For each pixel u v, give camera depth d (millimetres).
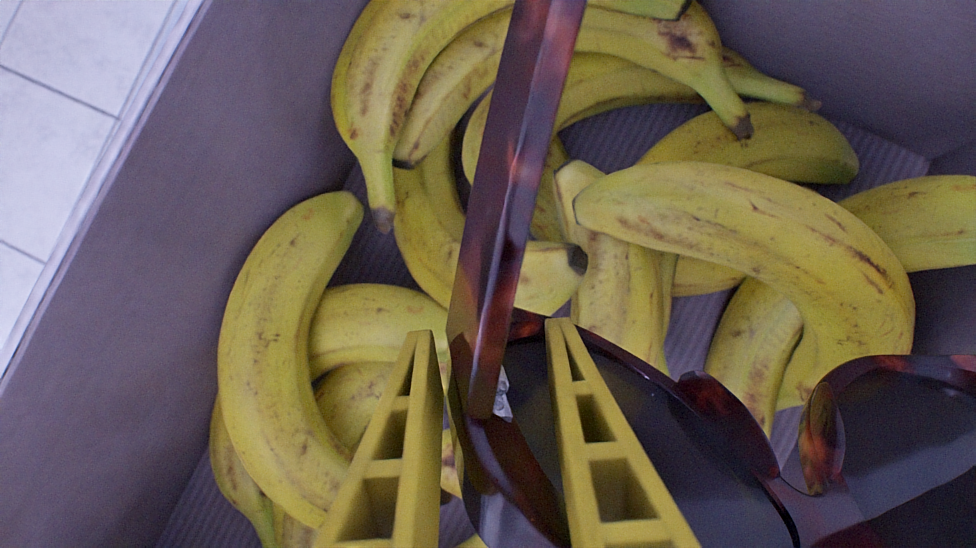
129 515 278
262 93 225
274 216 274
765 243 192
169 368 253
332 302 272
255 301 248
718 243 196
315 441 258
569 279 215
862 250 193
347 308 268
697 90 265
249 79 215
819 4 235
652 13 245
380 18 246
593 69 279
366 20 249
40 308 180
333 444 267
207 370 283
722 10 267
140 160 187
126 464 256
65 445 215
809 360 241
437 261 259
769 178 193
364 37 247
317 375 284
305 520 262
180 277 232
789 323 251
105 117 1217
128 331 218
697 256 207
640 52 266
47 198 1215
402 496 75
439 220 271
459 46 268
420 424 85
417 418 86
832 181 288
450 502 304
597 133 313
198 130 204
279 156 255
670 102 296
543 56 74
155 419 261
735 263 203
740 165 263
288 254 254
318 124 271
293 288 254
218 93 204
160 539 317
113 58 1227
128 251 200
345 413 284
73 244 181
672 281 257
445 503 300
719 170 194
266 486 254
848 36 244
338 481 262
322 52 248
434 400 98
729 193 190
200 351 269
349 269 319
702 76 260
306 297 258
